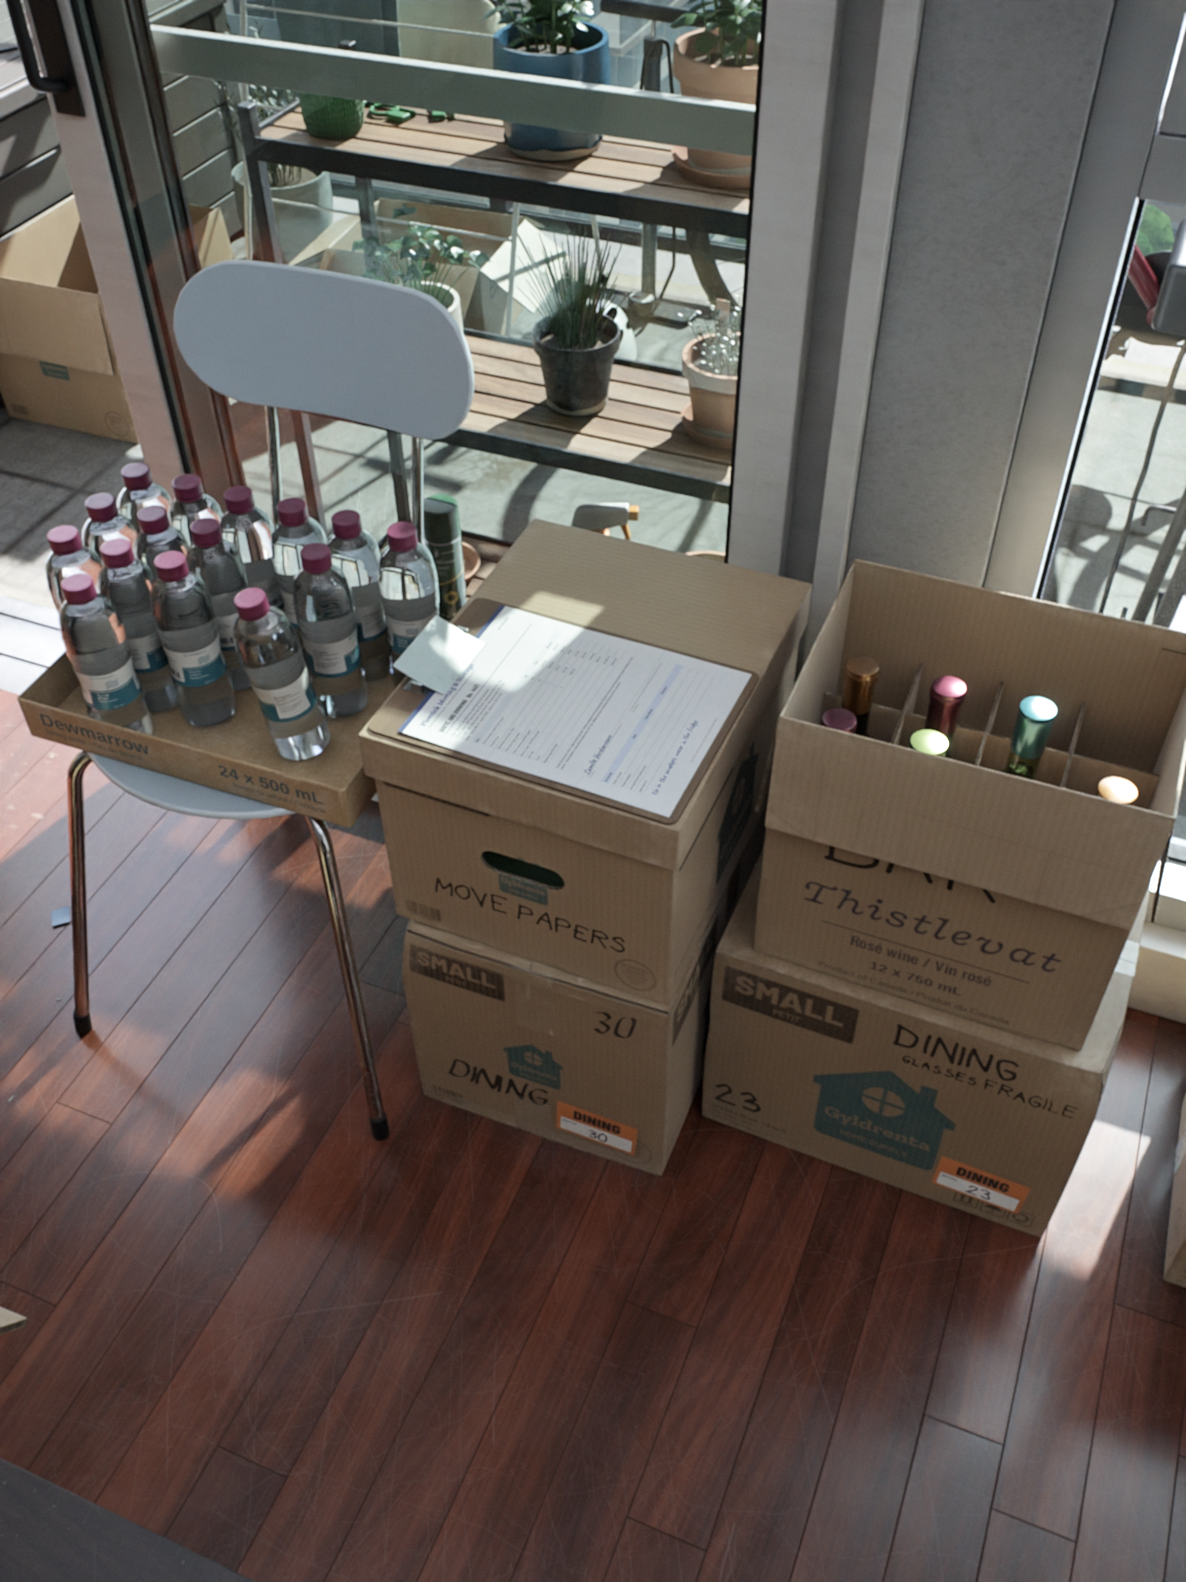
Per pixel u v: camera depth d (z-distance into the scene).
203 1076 1.777
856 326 1.370
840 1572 1.366
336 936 1.551
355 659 1.528
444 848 1.427
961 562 1.521
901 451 1.462
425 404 1.544
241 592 1.394
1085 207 1.257
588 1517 1.404
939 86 1.219
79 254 3.008
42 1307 1.564
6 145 2.775
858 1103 1.576
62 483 2.755
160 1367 1.515
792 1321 1.545
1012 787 1.215
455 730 1.349
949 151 1.251
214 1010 1.850
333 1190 1.663
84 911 1.702
